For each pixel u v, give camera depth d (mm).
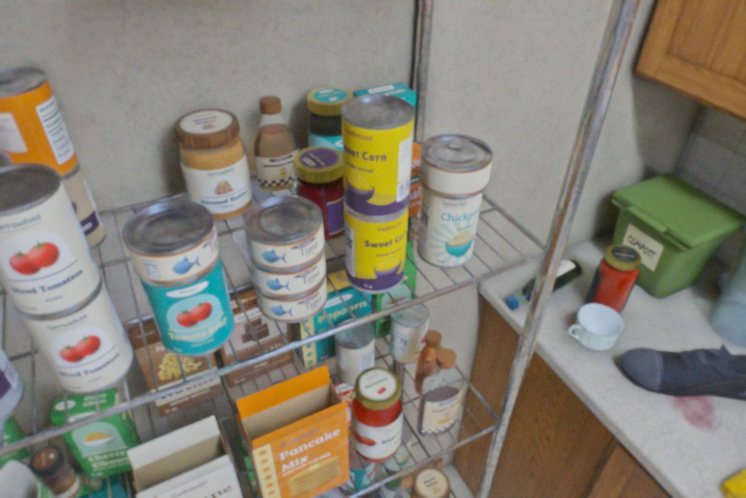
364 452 916
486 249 1306
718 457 999
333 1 788
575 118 1178
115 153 771
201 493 736
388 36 861
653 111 1292
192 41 732
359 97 575
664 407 1081
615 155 1325
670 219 1211
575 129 1200
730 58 973
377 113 553
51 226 437
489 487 1125
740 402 1092
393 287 670
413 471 1849
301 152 707
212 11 722
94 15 663
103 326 520
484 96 1024
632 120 1275
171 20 705
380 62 881
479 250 1296
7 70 621
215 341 587
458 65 955
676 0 1023
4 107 579
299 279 589
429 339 967
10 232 419
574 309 1288
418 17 846
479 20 921
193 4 706
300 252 567
